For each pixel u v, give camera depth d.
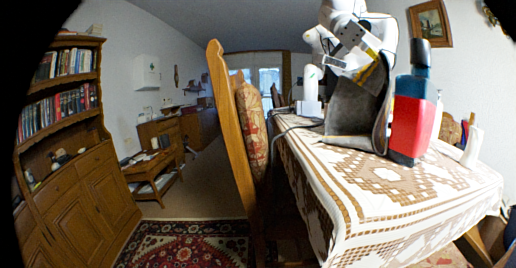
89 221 0.523
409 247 0.158
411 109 0.168
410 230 0.131
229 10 1.493
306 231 0.568
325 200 0.148
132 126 1.315
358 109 0.293
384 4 0.733
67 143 0.422
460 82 0.474
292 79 4.837
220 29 2.155
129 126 1.261
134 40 0.845
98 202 0.632
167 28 1.371
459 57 0.376
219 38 2.618
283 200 0.597
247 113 0.384
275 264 0.675
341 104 0.310
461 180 0.166
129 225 0.947
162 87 1.814
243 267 0.830
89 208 0.540
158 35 1.248
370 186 0.165
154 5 0.688
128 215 0.965
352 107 0.299
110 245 0.686
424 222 0.130
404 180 0.177
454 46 0.362
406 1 0.472
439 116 0.435
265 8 1.574
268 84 4.840
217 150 2.746
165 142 1.381
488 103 0.305
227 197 1.458
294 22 2.127
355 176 0.181
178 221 1.136
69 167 0.365
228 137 0.364
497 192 0.208
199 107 2.558
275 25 2.271
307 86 0.720
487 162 0.417
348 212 0.121
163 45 1.478
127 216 0.950
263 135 0.444
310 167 0.206
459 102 0.549
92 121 0.622
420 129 0.172
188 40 2.199
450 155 0.314
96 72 0.429
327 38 0.541
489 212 0.238
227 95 0.314
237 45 3.314
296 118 0.664
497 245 0.198
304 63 4.563
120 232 0.831
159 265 0.756
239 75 0.637
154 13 0.860
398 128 0.201
